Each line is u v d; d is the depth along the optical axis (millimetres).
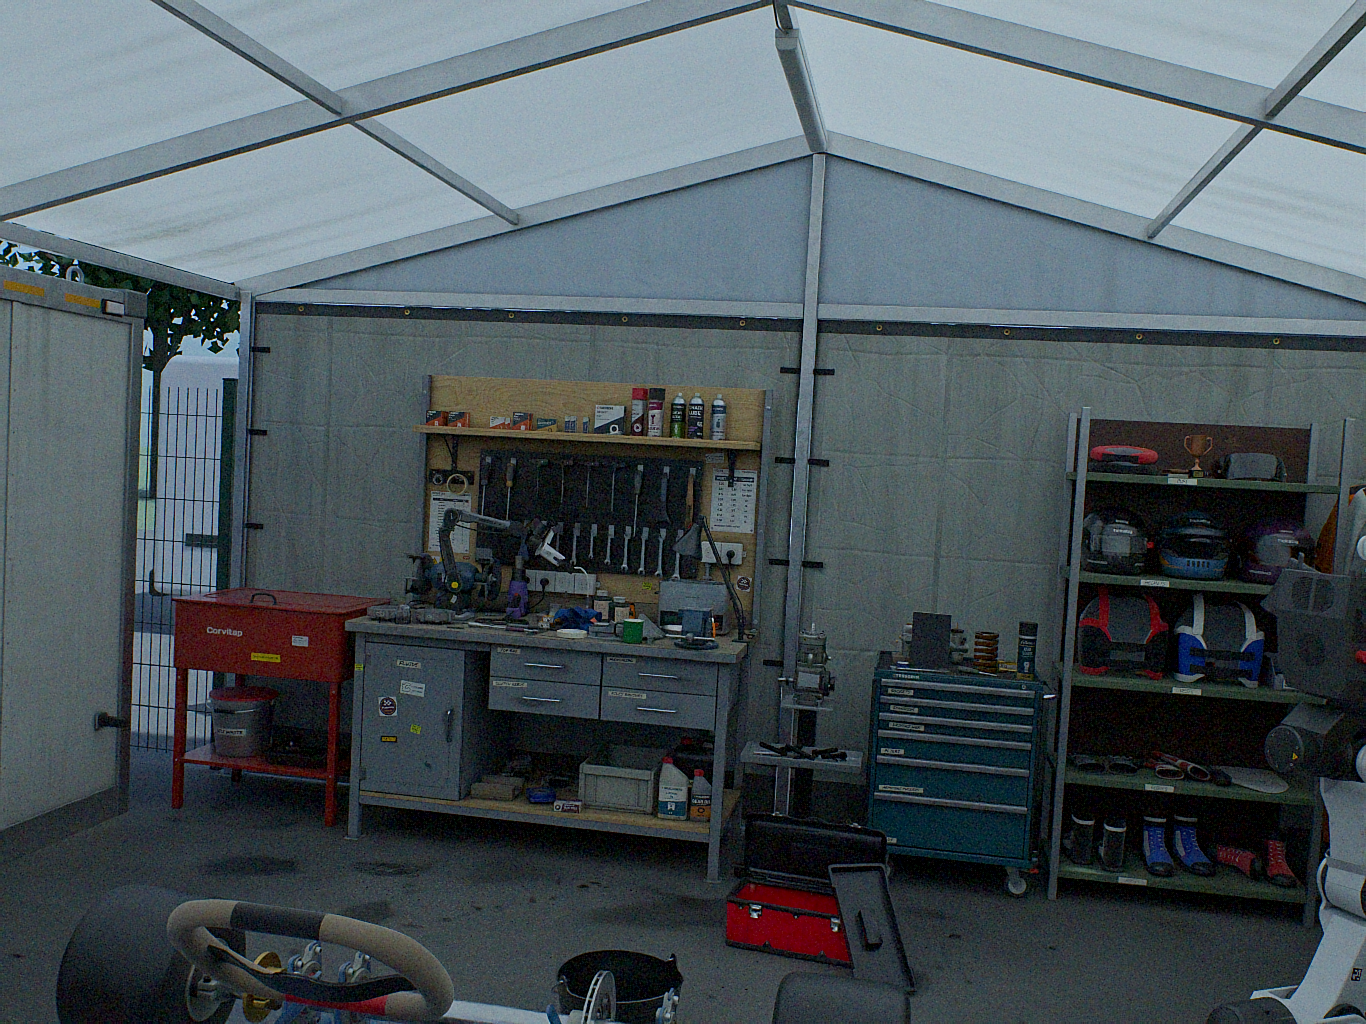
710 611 4571
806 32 3973
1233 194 4130
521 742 5484
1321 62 2807
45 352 4438
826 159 5128
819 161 5089
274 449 5645
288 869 4486
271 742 5353
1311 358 4801
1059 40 3315
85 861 4449
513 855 4785
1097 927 4346
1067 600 4951
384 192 4681
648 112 4398
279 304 5597
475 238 5394
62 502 4578
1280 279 4800
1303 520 4765
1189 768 4570
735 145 5080
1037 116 4005
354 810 4864
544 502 5316
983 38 3351
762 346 5209
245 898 4179
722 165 5180
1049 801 4972
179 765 5127
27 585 4423
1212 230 4746
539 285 5379
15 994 3372
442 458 5415
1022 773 4513
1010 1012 3611
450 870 4573
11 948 3669
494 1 3300
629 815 4722
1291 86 3000
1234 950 4195
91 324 4675
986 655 4678
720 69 4160
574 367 5367
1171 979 3918
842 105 4671
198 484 9423
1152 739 4911
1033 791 4526
